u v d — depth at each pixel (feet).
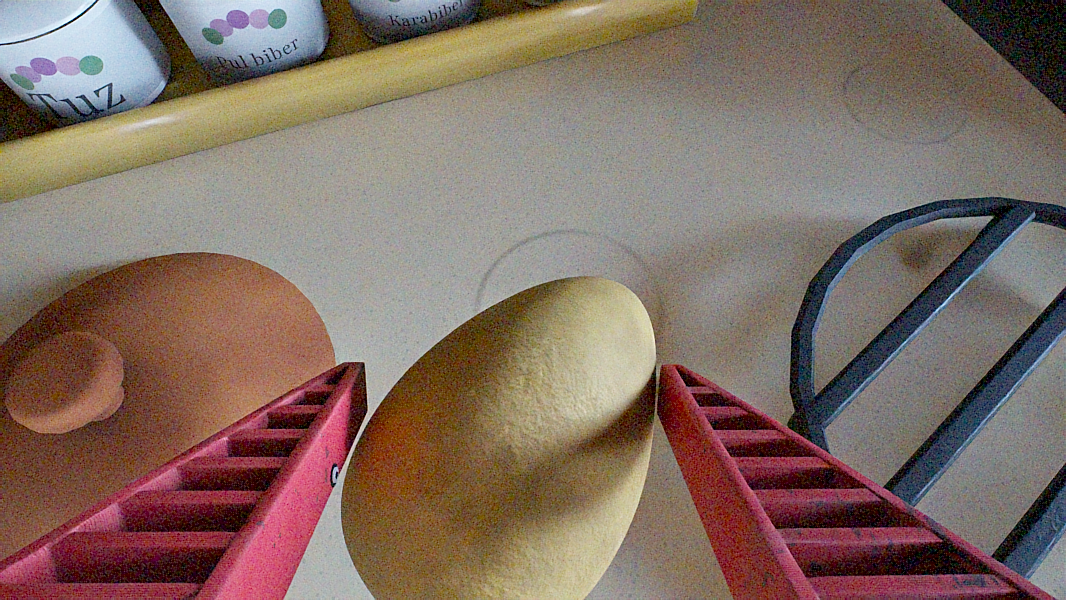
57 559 0.262
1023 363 0.680
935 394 0.742
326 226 0.904
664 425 0.458
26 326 0.800
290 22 0.961
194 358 0.715
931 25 1.055
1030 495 0.681
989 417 0.657
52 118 0.963
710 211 0.887
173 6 0.898
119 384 0.643
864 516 0.311
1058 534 0.597
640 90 1.010
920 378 0.752
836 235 0.858
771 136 0.950
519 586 0.385
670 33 1.074
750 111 0.977
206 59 0.978
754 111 0.977
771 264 0.840
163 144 0.950
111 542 0.264
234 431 0.358
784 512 0.308
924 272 0.823
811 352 0.700
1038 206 0.782
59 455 0.662
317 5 1.015
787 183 0.905
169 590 0.238
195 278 0.798
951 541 0.278
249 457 0.331
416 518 0.387
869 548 0.278
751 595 0.287
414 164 0.955
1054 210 0.778
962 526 0.669
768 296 0.816
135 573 0.265
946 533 0.283
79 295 0.805
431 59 0.976
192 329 0.737
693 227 0.875
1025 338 0.698
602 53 1.057
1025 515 0.619
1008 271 0.818
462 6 1.028
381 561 0.397
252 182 0.952
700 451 0.369
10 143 0.888
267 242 0.895
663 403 0.462
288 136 0.996
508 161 0.949
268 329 0.759
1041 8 1.233
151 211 0.933
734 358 0.776
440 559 0.384
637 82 1.020
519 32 0.985
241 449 0.354
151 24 1.115
